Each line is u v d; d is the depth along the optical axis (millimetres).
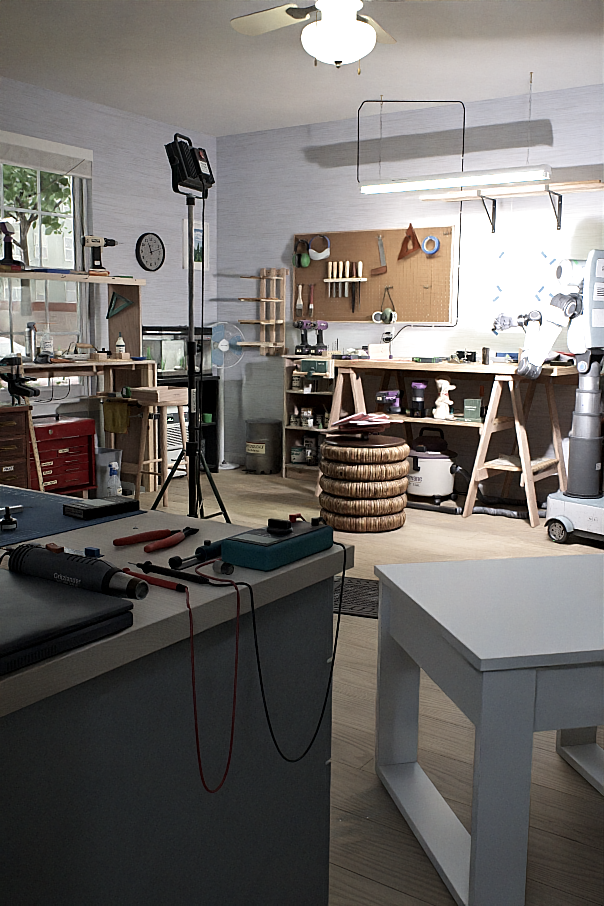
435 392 5802
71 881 939
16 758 863
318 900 1382
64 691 907
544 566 2080
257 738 1204
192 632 1032
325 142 6057
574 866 1773
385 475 4542
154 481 5654
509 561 2121
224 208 6601
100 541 1339
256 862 1228
